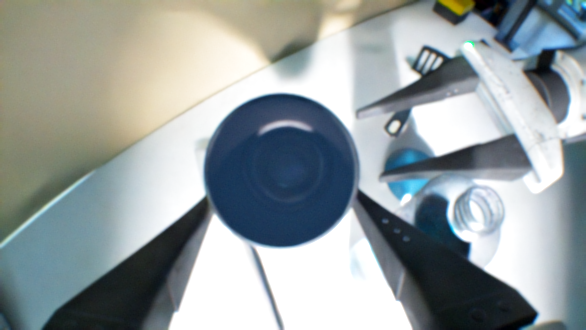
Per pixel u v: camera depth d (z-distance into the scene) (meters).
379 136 0.373
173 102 0.353
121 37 0.235
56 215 0.300
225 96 0.396
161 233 0.115
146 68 0.285
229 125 0.152
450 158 0.186
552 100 0.168
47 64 0.194
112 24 0.218
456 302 0.067
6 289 0.243
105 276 0.082
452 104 0.410
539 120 0.169
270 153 0.227
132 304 0.071
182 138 0.361
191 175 0.336
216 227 0.299
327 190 0.209
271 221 0.188
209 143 0.145
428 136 0.377
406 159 0.335
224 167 0.174
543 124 0.167
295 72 0.422
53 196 0.303
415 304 0.079
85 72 0.232
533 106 0.175
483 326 0.057
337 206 0.160
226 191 0.171
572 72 0.160
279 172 0.228
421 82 0.219
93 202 0.313
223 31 0.320
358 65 0.437
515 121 0.181
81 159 0.303
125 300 0.072
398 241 0.103
